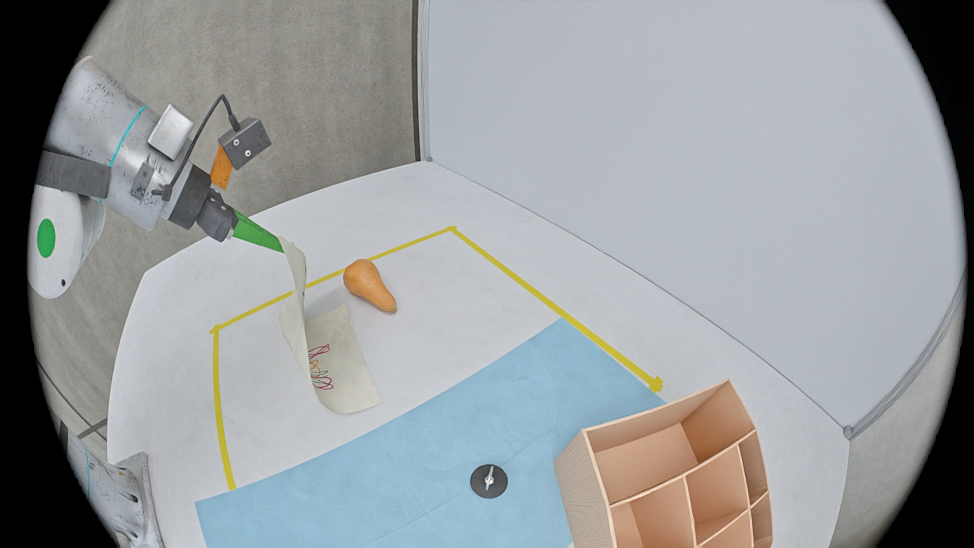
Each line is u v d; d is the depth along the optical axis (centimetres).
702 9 25.0
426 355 40.6
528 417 33.8
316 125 93.3
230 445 23.0
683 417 29.5
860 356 19.3
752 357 39.7
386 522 21.6
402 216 72.8
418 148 130.9
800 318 31.0
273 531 16.3
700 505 20.1
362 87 96.9
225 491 17.4
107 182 5.7
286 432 27.5
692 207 43.9
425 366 39.1
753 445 18.5
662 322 47.5
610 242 61.9
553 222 73.4
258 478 21.1
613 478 26.5
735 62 26.3
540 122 63.2
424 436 30.8
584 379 38.4
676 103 38.0
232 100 63.1
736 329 43.1
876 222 14.7
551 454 29.8
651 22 33.1
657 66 37.1
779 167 28.1
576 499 21.4
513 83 63.7
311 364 36.3
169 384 25.3
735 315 42.7
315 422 29.7
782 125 24.9
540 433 32.0
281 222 69.5
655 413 23.2
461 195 84.1
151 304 37.2
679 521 15.4
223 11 37.9
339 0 66.9
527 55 56.5
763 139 28.7
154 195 10.9
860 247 18.5
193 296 42.8
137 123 7.1
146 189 10.0
